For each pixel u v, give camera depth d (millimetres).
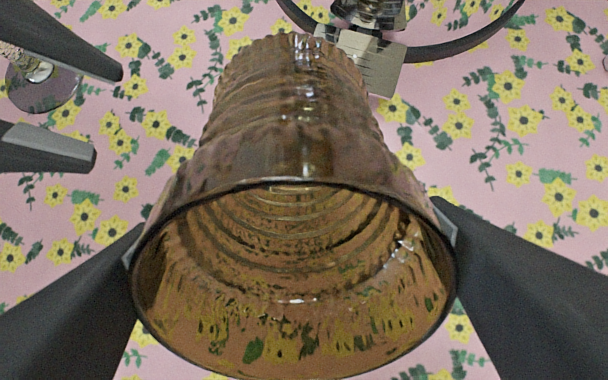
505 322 65
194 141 303
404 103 296
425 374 259
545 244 269
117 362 79
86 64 83
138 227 101
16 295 291
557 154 280
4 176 311
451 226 86
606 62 286
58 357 60
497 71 296
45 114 319
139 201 297
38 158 86
